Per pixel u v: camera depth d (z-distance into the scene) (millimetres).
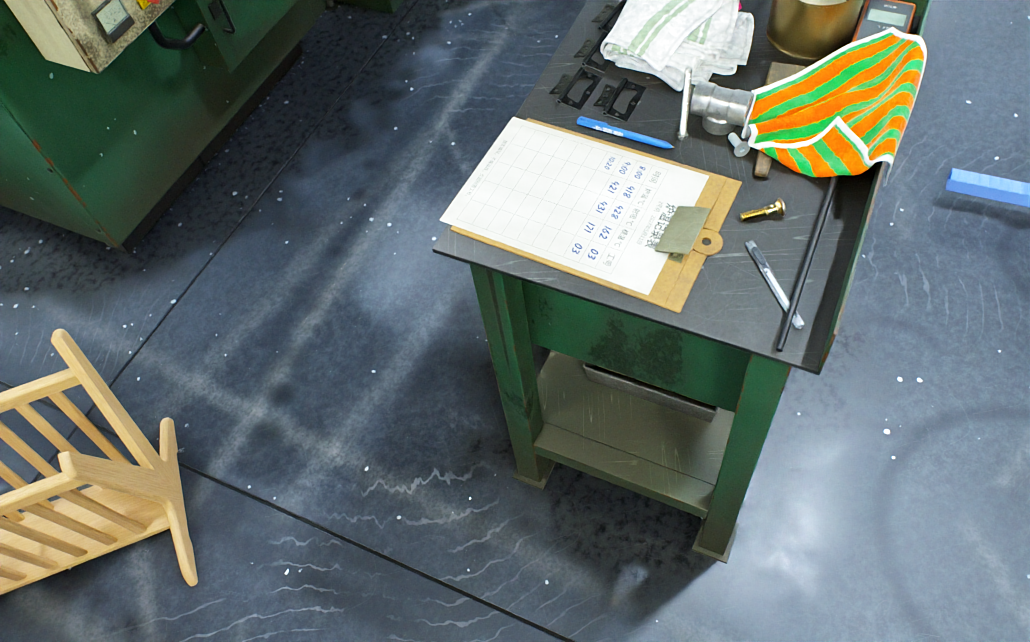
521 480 1724
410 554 1662
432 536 1679
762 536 1621
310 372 1926
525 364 1349
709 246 1033
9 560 1681
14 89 1684
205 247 2173
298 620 1608
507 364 1327
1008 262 1930
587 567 1617
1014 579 1536
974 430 1706
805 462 1699
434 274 2056
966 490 1638
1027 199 1938
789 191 1076
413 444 1799
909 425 1724
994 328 1835
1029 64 2289
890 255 1970
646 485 1493
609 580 1599
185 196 2285
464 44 2550
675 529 1644
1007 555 1562
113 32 1643
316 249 2136
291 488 1766
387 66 2523
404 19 2647
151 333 2036
